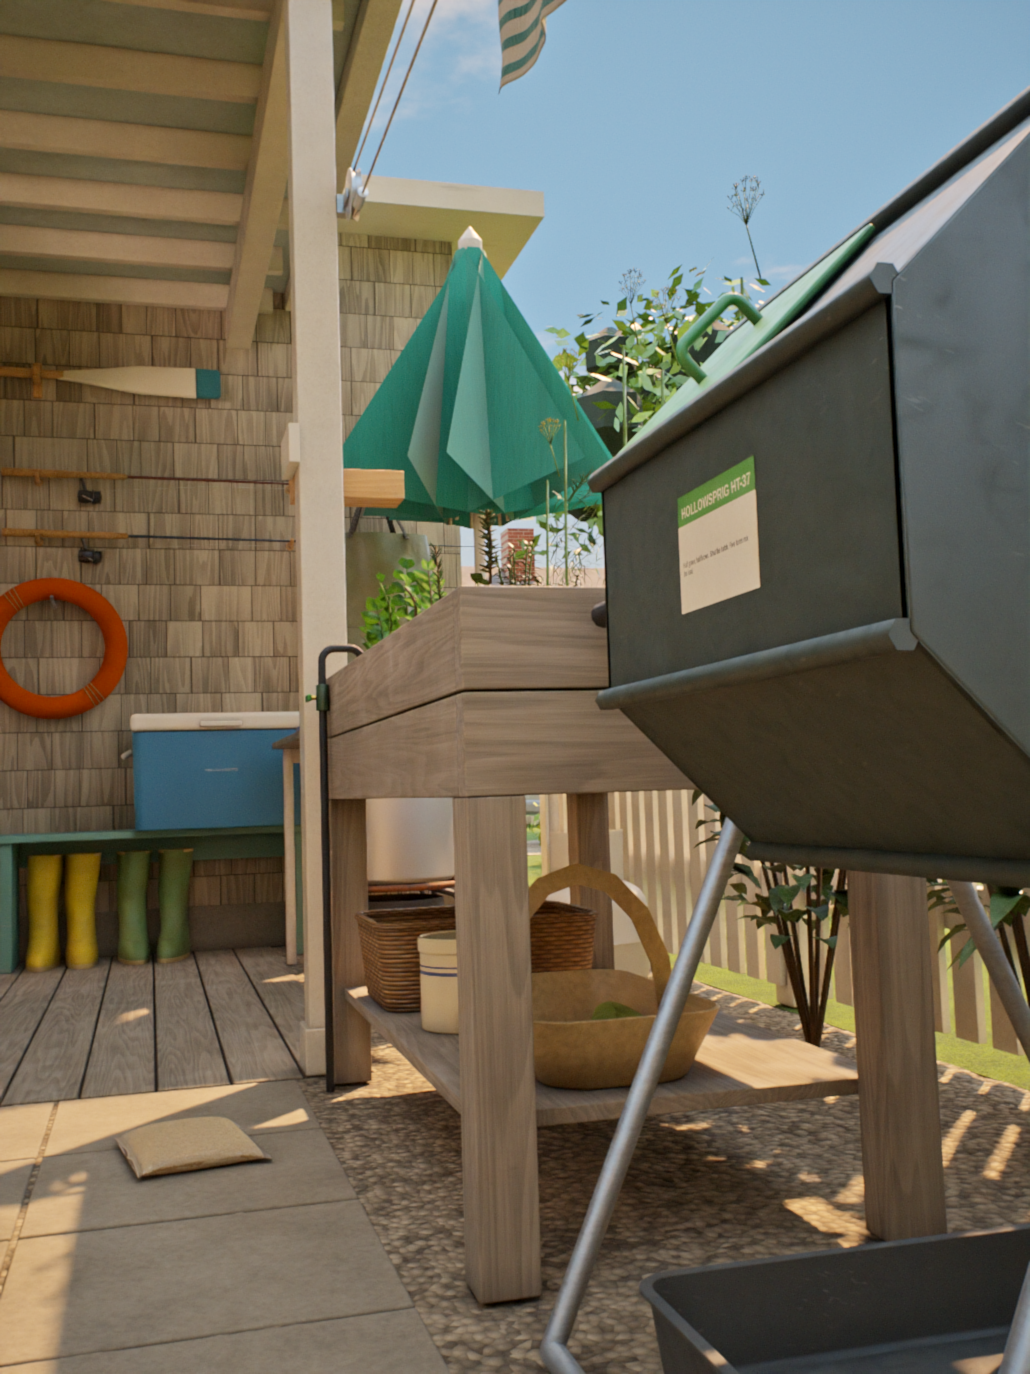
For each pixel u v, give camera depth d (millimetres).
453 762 1525
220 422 5050
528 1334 1355
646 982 1910
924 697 843
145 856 4658
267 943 4923
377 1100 2414
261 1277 1533
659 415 1256
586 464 4076
